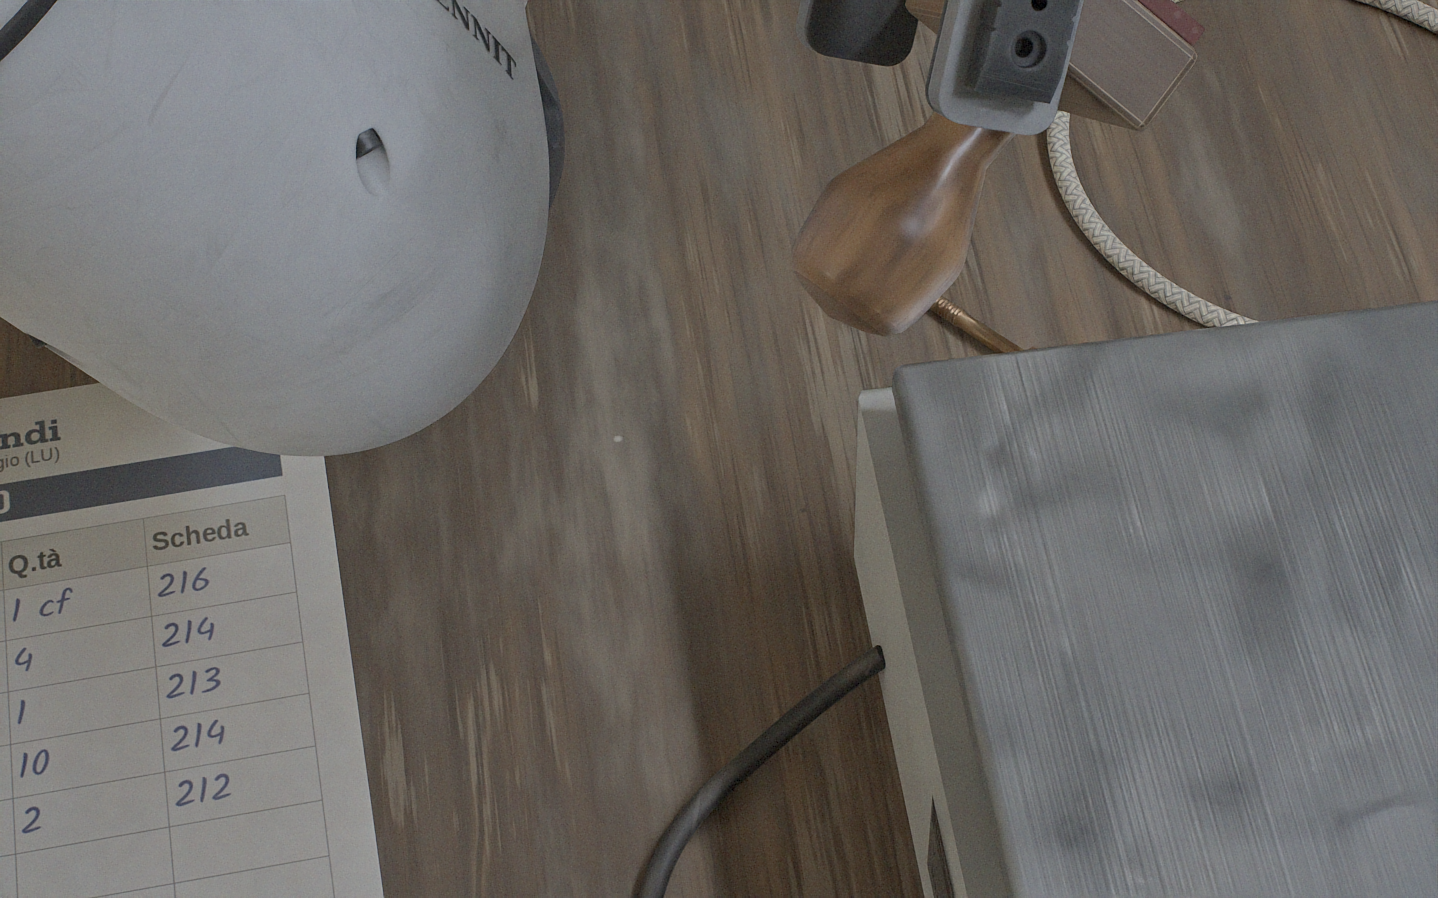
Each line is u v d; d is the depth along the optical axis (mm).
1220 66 922
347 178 581
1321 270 867
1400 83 916
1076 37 484
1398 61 922
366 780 760
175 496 820
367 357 608
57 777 762
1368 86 915
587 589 798
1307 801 633
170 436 833
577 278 870
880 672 759
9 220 556
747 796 756
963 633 663
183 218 565
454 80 603
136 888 741
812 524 811
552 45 933
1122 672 655
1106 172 894
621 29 937
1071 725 647
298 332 597
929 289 509
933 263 506
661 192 891
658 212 886
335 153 577
